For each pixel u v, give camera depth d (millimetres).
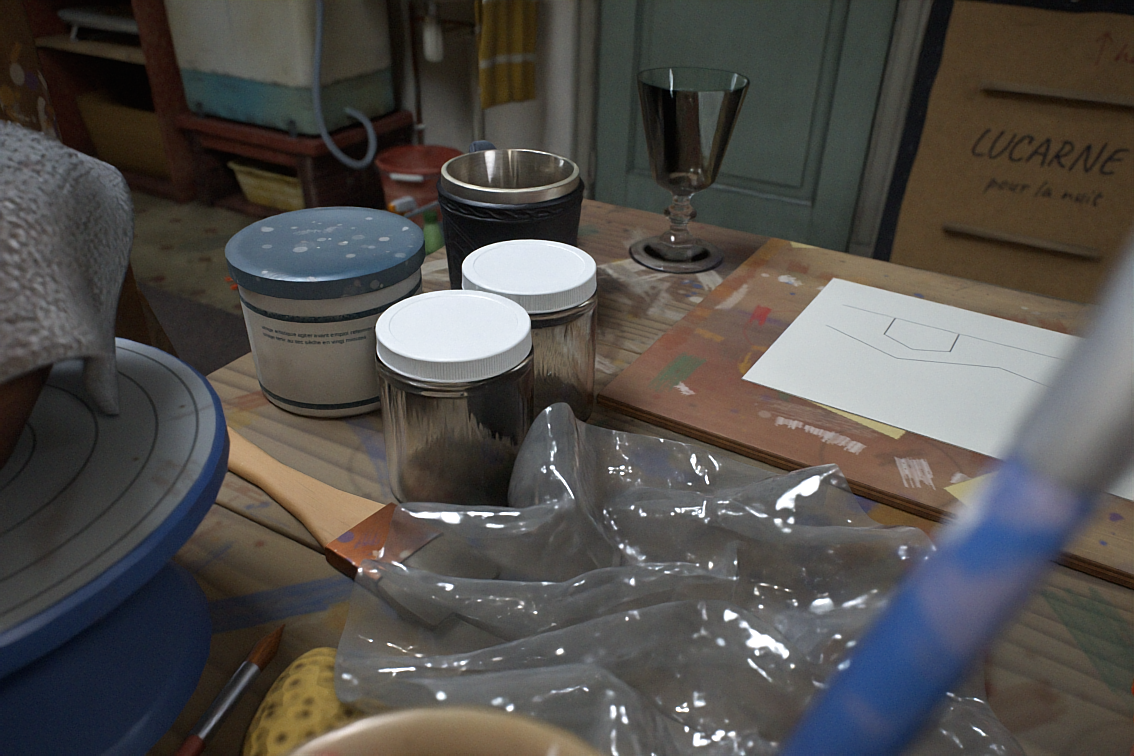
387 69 2734
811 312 602
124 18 2843
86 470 283
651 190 2595
